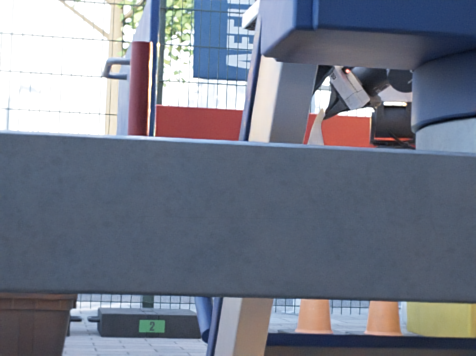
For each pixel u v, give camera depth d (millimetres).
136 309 4664
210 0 6308
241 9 6334
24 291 768
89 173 778
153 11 1363
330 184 809
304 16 865
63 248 772
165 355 3729
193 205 790
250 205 797
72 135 780
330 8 859
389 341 1532
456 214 824
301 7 865
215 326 1460
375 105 1768
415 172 821
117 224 780
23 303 2988
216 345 1465
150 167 786
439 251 820
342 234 808
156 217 785
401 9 869
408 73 1624
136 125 1137
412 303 5148
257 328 1322
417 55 963
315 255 803
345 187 811
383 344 1524
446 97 949
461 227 824
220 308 1443
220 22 5735
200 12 6292
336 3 860
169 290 783
